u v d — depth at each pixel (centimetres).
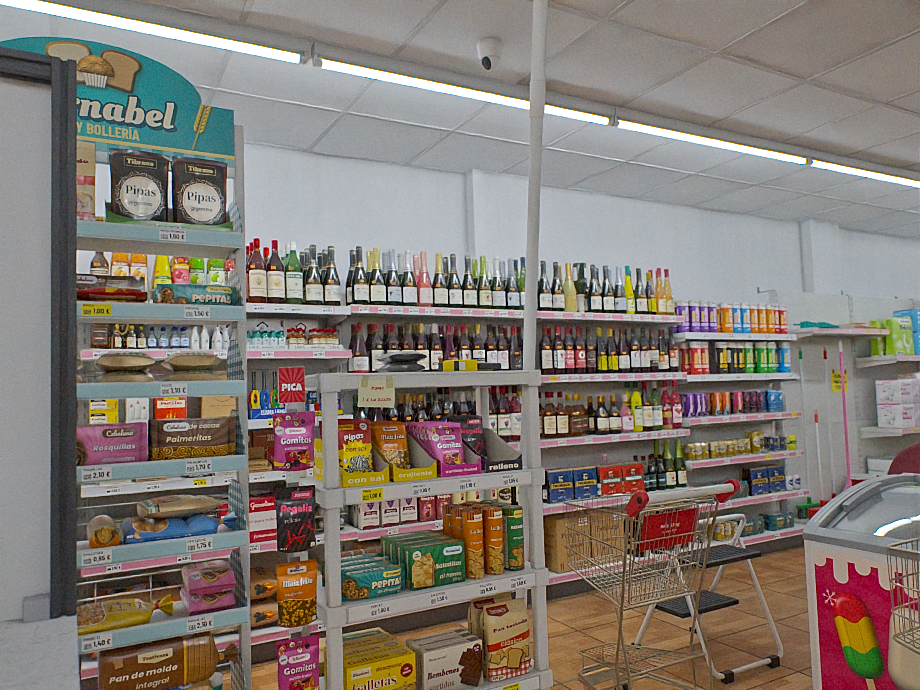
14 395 120.9
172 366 164.5
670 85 315.6
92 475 151.6
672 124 353.6
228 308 168.2
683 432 455.7
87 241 163.6
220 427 168.3
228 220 175.7
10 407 120.5
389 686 186.4
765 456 493.4
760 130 375.5
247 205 366.8
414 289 370.0
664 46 278.9
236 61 280.1
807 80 313.8
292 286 337.8
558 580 396.4
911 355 571.1
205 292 167.4
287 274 338.7
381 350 358.4
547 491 406.0
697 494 225.9
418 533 213.2
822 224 593.4
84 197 156.1
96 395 153.0
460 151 393.6
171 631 157.2
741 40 275.1
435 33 263.3
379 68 279.6
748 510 515.5
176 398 311.1
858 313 599.5
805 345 561.2
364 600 184.0
